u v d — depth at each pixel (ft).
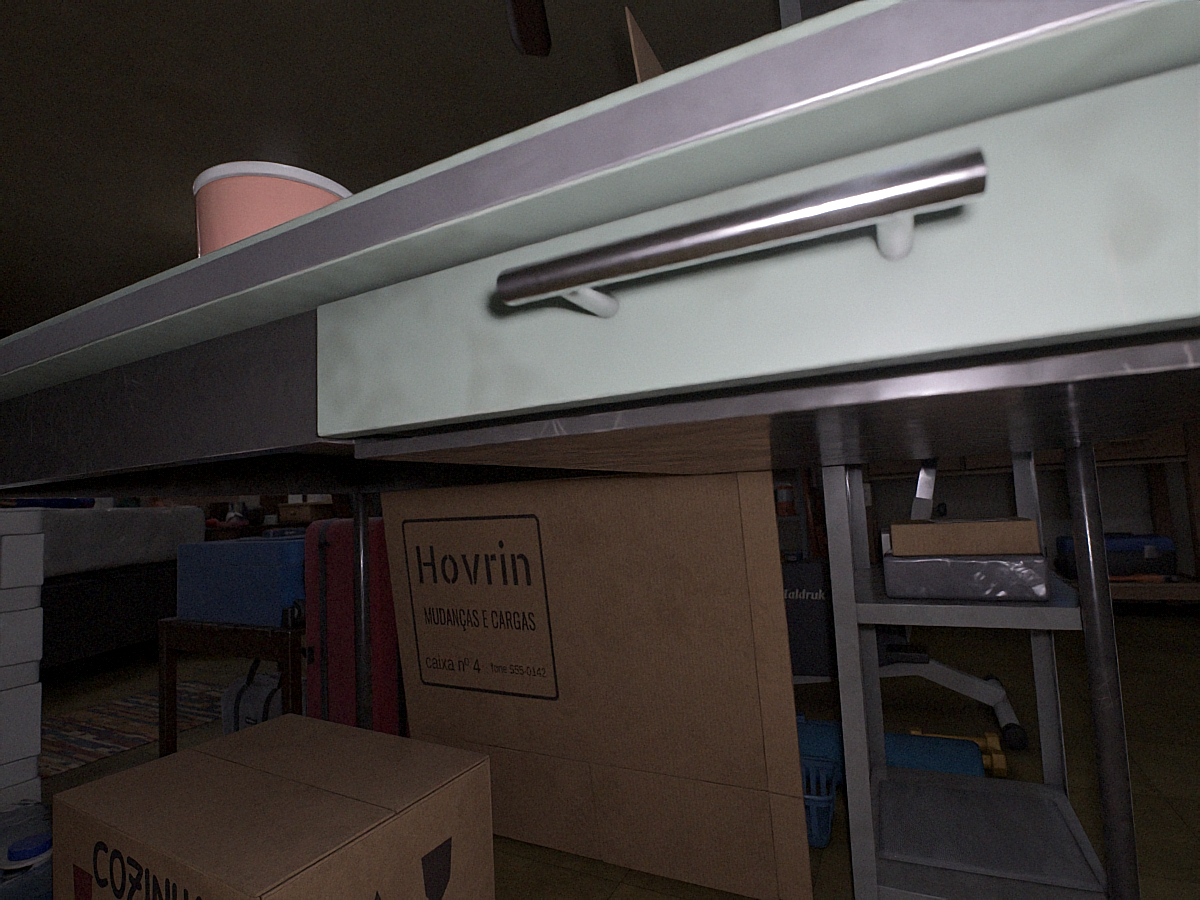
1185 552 9.076
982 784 3.416
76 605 7.520
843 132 0.598
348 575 4.234
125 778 2.503
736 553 2.959
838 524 2.752
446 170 0.752
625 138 0.639
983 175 0.446
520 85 9.029
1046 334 0.541
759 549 2.941
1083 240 0.530
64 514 7.311
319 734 2.939
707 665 3.065
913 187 0.466
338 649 4.237
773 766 2.988
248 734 2.976
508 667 3.625
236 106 9.083
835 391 0.703
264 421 1.073
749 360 0.661
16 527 3.645
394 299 0.912
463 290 0.851
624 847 3.357
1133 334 0.596
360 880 1.991
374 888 2.035
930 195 0.465
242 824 2.091
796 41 0.562
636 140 0.633
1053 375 0.608
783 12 3.006
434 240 0.795
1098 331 0.534
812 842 3.440
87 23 7.331
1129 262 0.514
